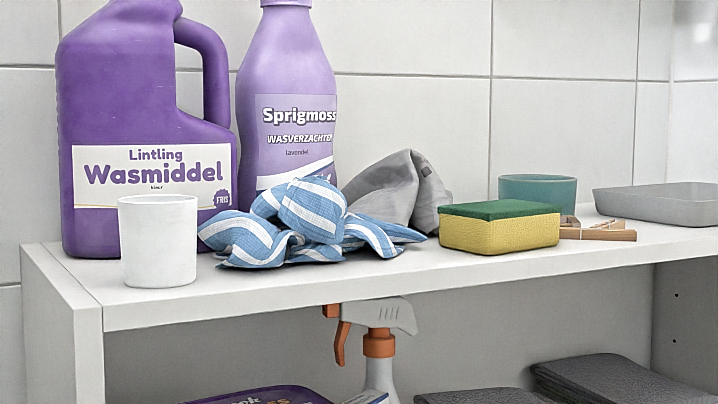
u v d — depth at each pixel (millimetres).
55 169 764
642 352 1149
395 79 931
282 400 726
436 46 953
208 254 700
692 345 1093
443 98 966
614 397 928
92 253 669
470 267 657
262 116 750
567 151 1068
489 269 667
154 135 670
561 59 1047
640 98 1122
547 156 1052
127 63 657
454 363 990
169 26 676
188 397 830
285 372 880
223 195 704
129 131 663
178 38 703
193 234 581
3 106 737
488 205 733
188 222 574
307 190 626
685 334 1102
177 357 820
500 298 1014
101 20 662
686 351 1103
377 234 674
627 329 1129
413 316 823
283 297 580
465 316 991
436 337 973
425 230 787
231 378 851
